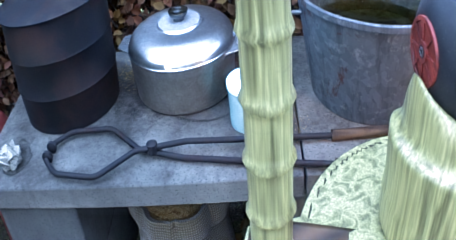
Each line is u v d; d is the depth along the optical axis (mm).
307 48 1074
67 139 1089
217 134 1054
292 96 400
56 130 1096
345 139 994
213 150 1016
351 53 939
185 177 964
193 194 965
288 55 379
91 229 1135
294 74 1200
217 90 1106
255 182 436
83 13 1002
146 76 1072
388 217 471
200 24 1102
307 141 1010
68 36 994
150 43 1069
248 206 469
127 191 965
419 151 412
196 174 967
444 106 384
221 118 1094
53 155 1050
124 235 1421
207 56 1050
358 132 988
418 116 406
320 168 947
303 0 975
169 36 1074
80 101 1076
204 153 1012
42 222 1066
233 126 1063
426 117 395
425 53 383
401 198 440
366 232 499
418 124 408
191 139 1003
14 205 997
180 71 1040
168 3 1497
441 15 361
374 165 582
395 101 978
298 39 1327
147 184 958
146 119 1117
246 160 434
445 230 408
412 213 430
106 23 1090
